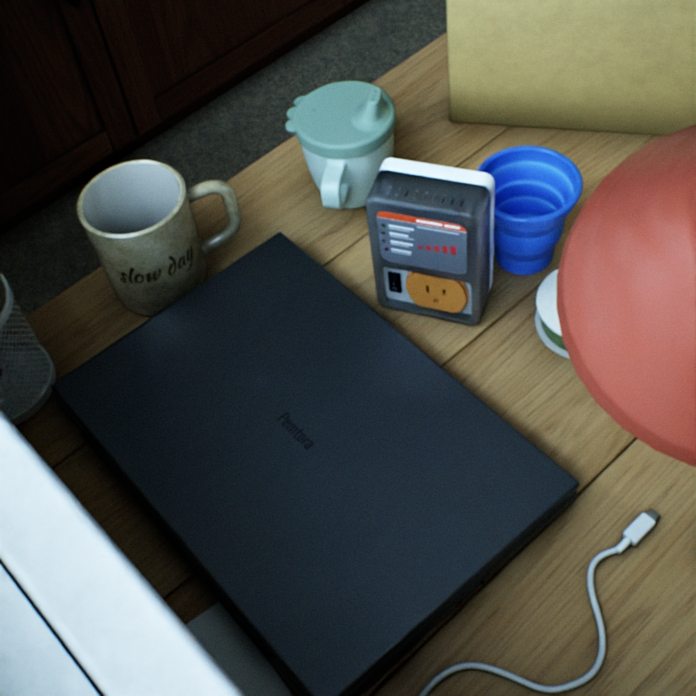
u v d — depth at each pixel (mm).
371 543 642
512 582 643
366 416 700
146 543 687
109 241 735
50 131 1830
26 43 1698
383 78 958
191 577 669
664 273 318
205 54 1978
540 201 795
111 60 1834
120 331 803
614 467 685
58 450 740
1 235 1966
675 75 821
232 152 2043
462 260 712
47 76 1762
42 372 782
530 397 726
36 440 747
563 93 859
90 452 736
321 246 836
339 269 818
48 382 766
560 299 372
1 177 1813
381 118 795
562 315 372
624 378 346
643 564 642
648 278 325
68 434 748
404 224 703
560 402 721
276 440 696
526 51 833
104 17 1766
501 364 746
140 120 1950
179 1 1865
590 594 630
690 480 673
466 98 885
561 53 828
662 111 852
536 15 805
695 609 621
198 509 669
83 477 724
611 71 831
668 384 333
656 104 848
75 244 1931
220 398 722
